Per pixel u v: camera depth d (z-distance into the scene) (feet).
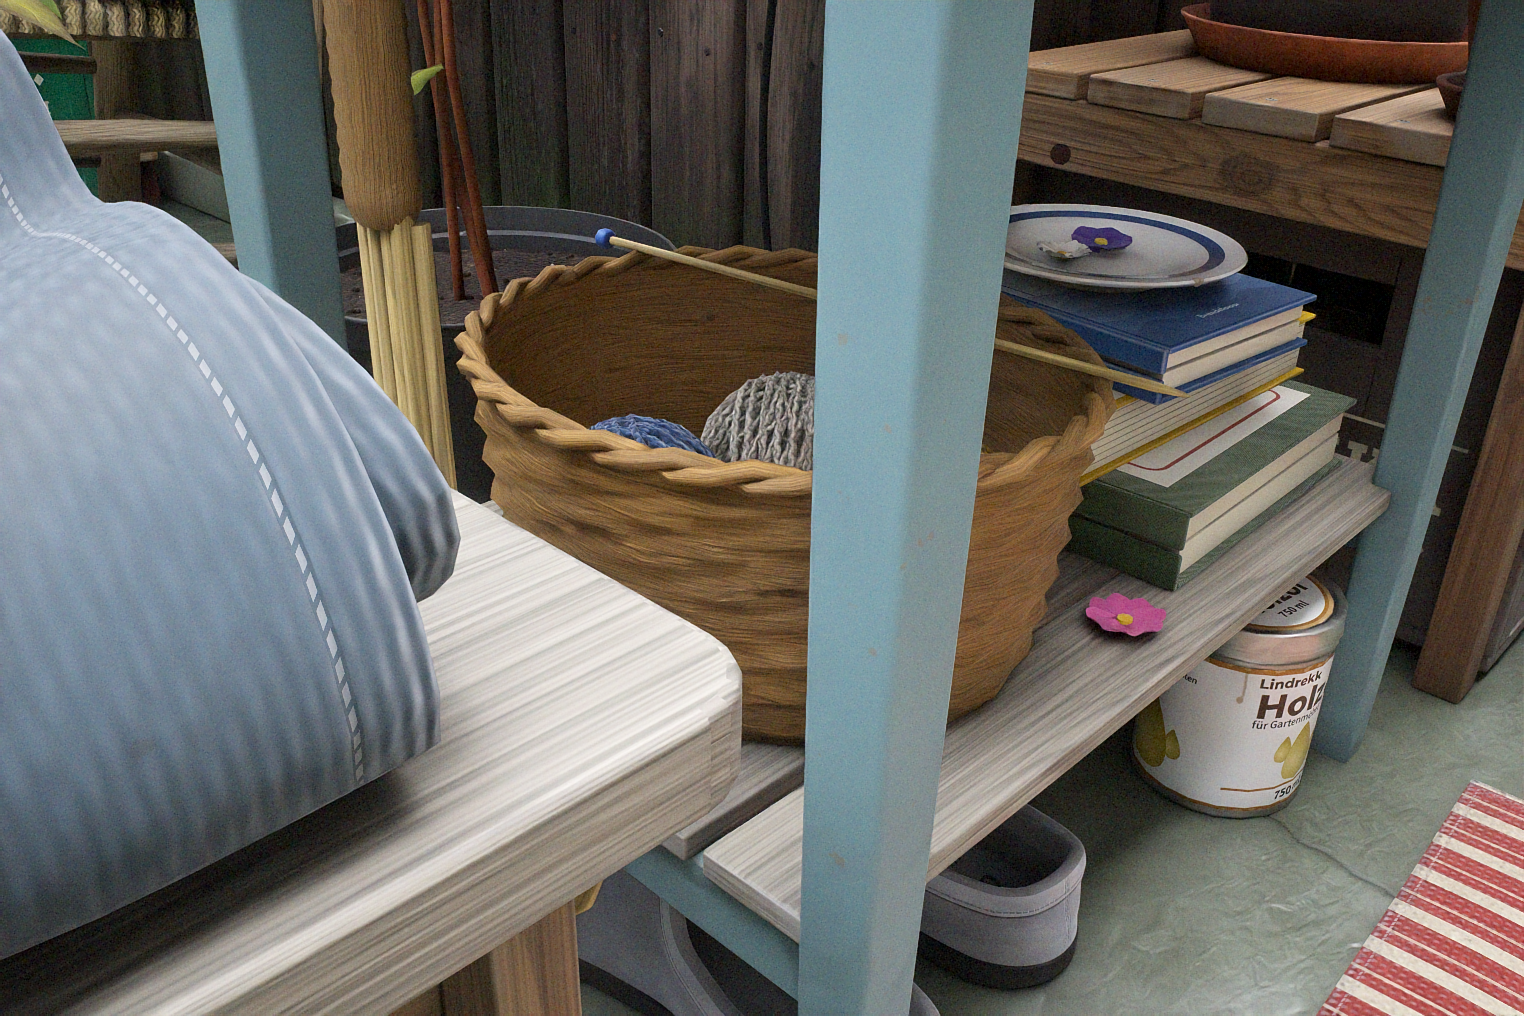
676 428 1.778
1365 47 2.749
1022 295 2.102
